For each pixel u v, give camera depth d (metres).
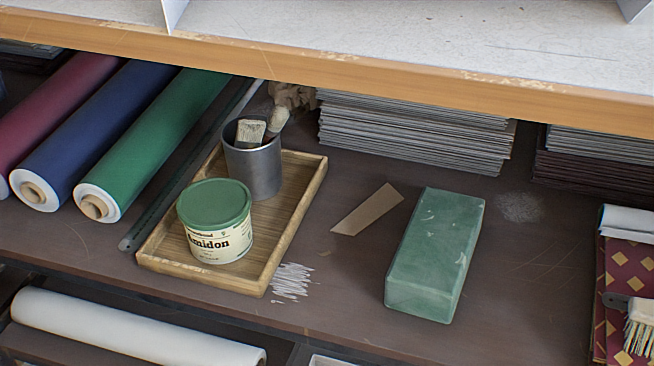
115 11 0.595
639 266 0.900
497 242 1.009
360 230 1.036
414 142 1.116
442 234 0.940
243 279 0.932
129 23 0.578
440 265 0.896
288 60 0.536
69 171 1.076
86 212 1.047
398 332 0.891
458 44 0.530
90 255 1.018
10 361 1.342
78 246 1.034
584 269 0.963
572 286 0.940
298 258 0.999
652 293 0.865
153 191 1.126
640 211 0.926
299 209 1.037
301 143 1.212
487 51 0.521
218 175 1.139
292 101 1.247
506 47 0.524
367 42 0.538
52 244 1.039
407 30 0.551
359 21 0.565
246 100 1.321
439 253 0.913
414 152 1.146
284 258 1.000
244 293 0.947
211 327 1.290
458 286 0.874
